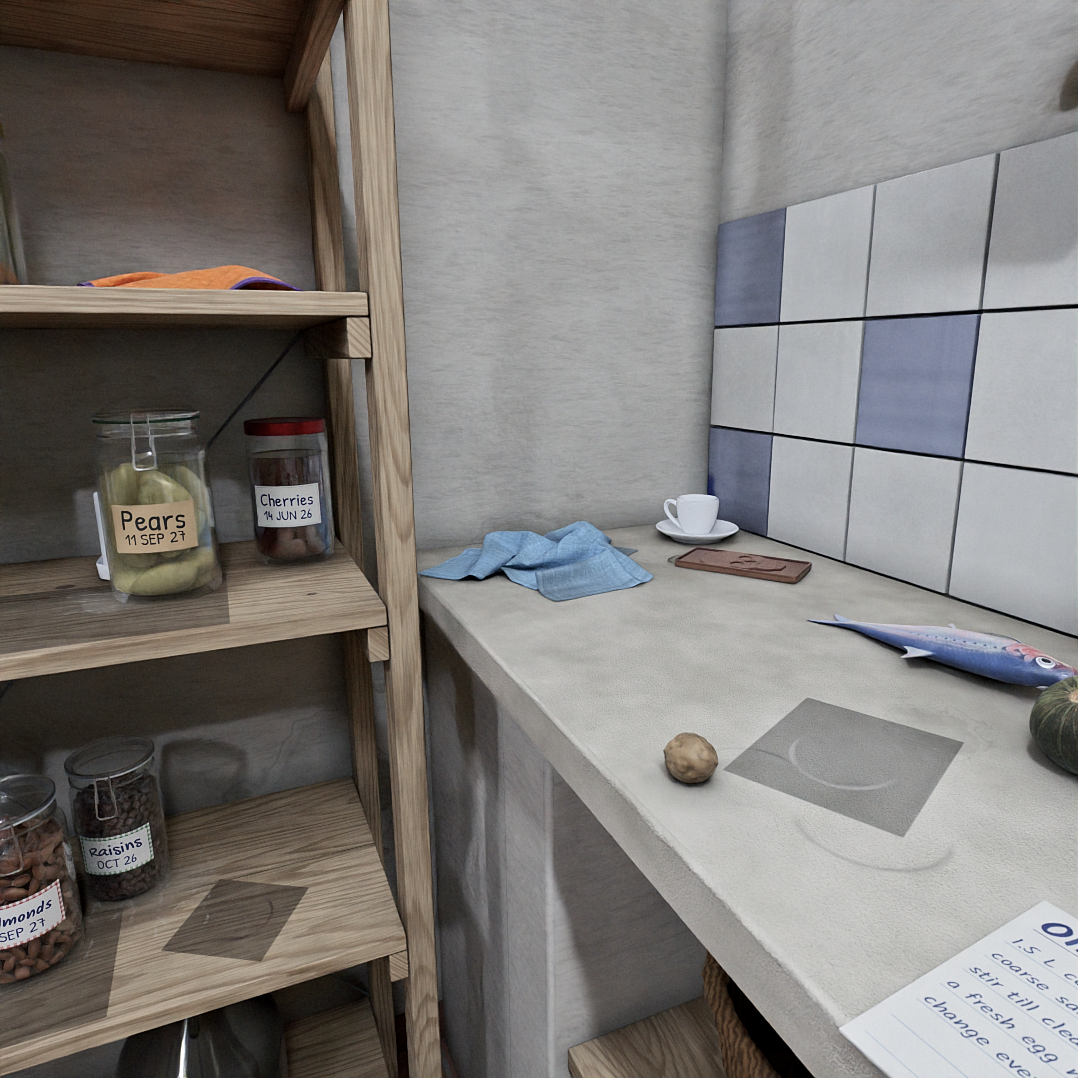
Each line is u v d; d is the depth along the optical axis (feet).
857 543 3.127
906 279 2.782
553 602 2.749
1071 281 2.256
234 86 2.865
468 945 3.406
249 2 2.253
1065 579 2.361
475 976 3.344
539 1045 2.551
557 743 1.864
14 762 3.047
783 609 2.649
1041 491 2.403
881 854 1.356
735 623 2.517
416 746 2.457
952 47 2.561
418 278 3.277
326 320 2.329
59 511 2.928
